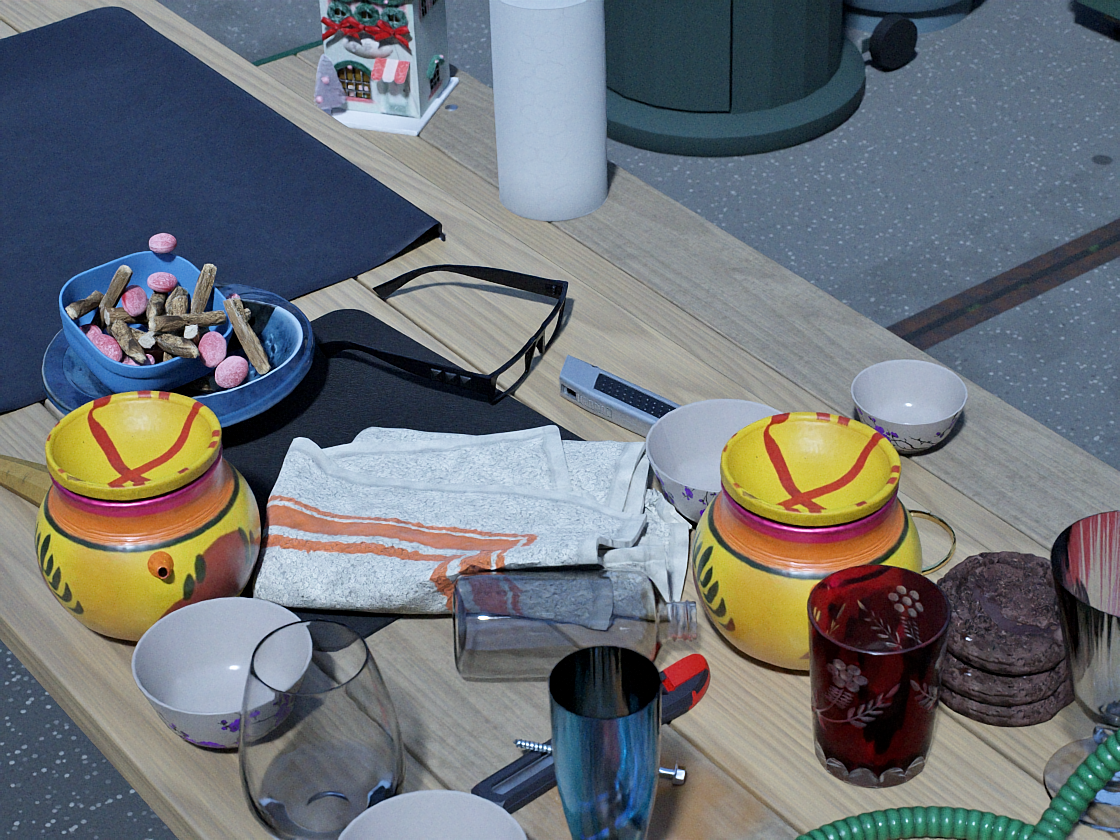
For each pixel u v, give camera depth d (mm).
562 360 1625
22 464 1503
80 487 1315
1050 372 2976
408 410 1575
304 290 1705
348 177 1815
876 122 3534
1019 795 1266
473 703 1339
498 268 1727
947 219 3294
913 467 2021
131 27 2043
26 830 2361
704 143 3442
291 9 3916
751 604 1304
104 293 1579
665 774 1276
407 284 1712
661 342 1640
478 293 1699
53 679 1376
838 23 3514
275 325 1599
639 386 1567
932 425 1991
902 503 1348
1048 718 1311
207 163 1869
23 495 1498
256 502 1400
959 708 1316
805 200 3349
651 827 1255
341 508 1434
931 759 1291
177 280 1585
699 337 2198
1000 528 1948
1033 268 3181
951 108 3564
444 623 1398
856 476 1333
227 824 1265
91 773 2426
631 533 1415
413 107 2551
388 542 1391
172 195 1825
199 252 1753
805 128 3468
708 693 1340
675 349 1632
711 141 3439
